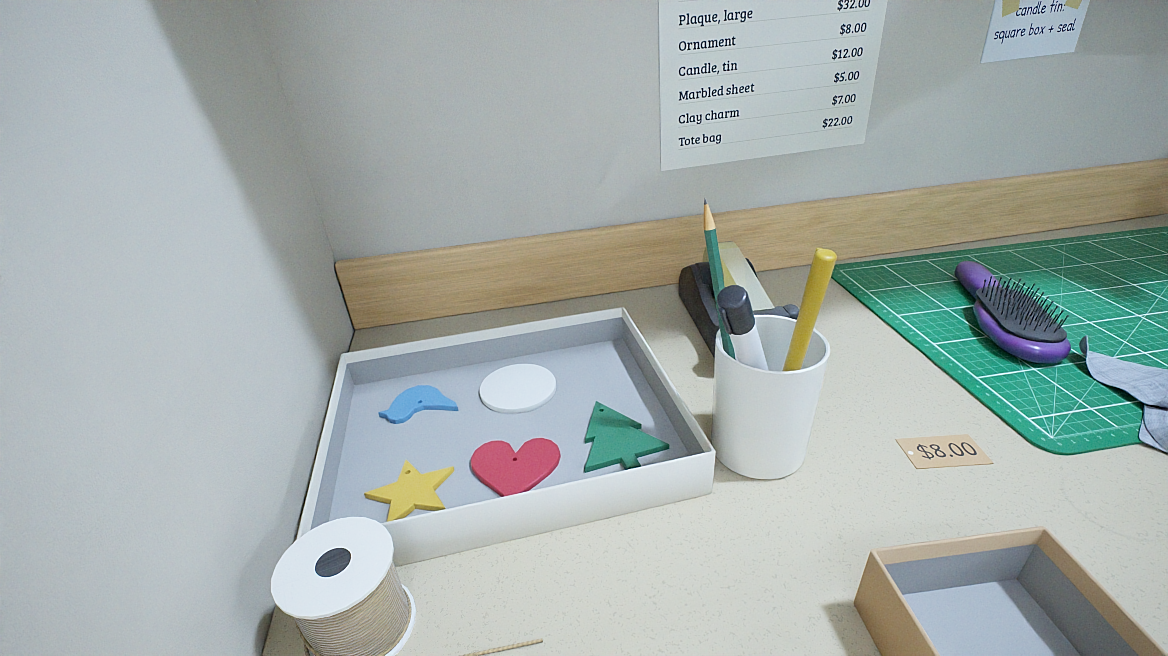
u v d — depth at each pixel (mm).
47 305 181
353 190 498
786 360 315
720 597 292
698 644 272
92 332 199
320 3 425
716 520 334
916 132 581
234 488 281
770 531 325
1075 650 254
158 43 272
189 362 259
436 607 296
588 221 558
